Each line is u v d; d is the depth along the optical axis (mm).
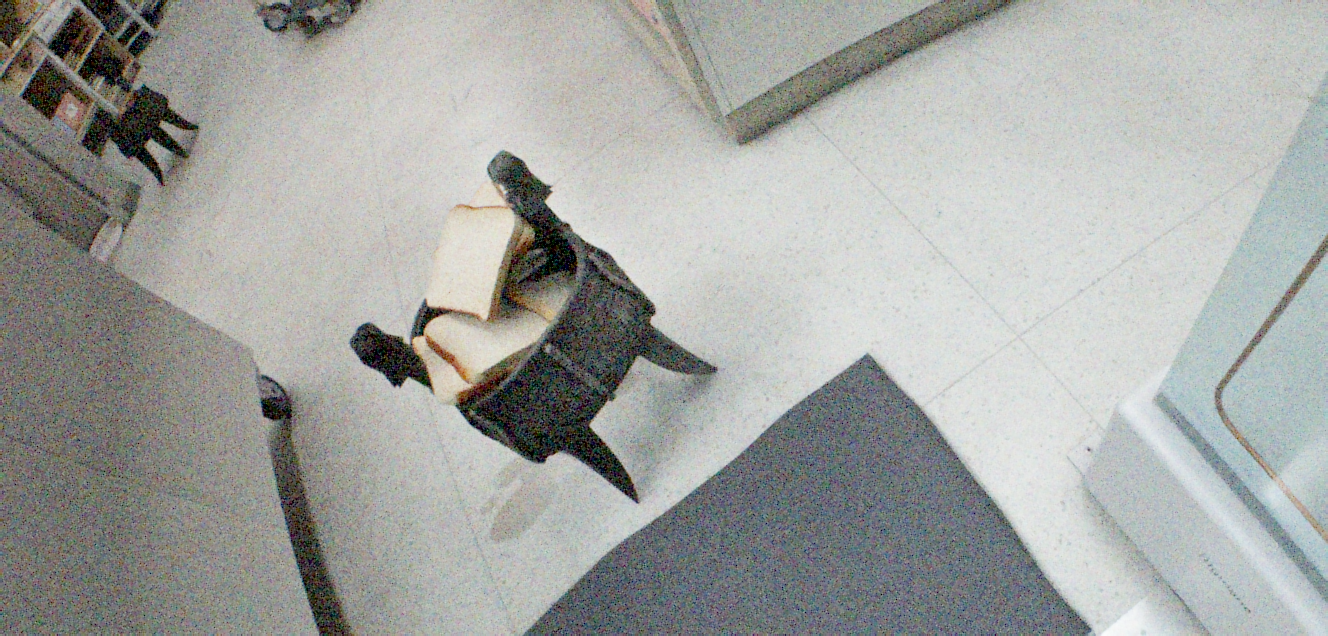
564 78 1050
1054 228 912
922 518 783
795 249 905
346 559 770
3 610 168
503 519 791
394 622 745
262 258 968
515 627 749
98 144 1413
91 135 1347
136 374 446
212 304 941
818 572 768
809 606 757
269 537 608
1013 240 906
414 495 801
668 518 781
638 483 807
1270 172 950
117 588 320
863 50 965
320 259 950
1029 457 815
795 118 983
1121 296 880
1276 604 528
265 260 965
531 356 516
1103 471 698
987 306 875
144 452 426
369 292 915
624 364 640
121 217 1069
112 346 409
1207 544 579
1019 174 941
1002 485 805
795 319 872
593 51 1071
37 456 252
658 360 726
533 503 798
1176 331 865
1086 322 868
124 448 392
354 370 868
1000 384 843
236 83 1261
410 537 782
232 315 925
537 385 549
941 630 748
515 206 515
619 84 1032
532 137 1003
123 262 1043
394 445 825
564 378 575
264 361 883
